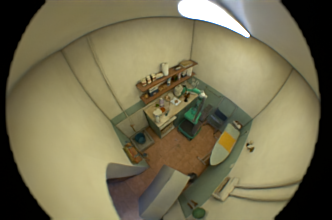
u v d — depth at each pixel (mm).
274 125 550
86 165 288
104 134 837
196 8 100
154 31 1041
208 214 423
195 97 2182
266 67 736
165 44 1317
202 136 2455
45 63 193
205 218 386
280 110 518
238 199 339
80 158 280
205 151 2178
